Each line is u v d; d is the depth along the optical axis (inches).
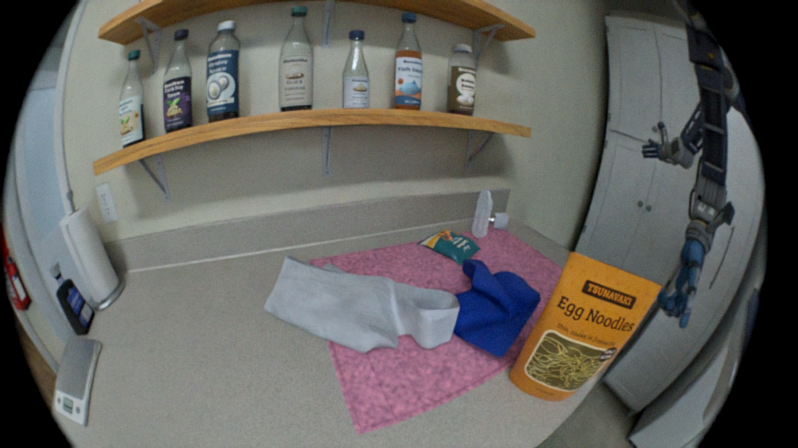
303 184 22.19
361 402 10.10
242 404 8.93
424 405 9.95
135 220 15.81
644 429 11.77
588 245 43.79
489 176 30.41
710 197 3.87
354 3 15.57
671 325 17.82
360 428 8.73
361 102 17.38
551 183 37.07
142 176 14.76
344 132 21.44
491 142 28.10
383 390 10.81
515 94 26.15
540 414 8.39
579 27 24.02
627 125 28.36
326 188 23.25
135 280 15.53
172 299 14.78
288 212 22.09
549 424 7.64
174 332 11.94
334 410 9.67
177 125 12.12
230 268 19.76
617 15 22.27
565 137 33.73
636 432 13.50
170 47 10.82
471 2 13.92
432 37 19.57
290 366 11.84
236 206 20.42
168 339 11.21
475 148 27.60
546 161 34.03
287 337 13.78
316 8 14.76
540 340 9.03
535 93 27.22
